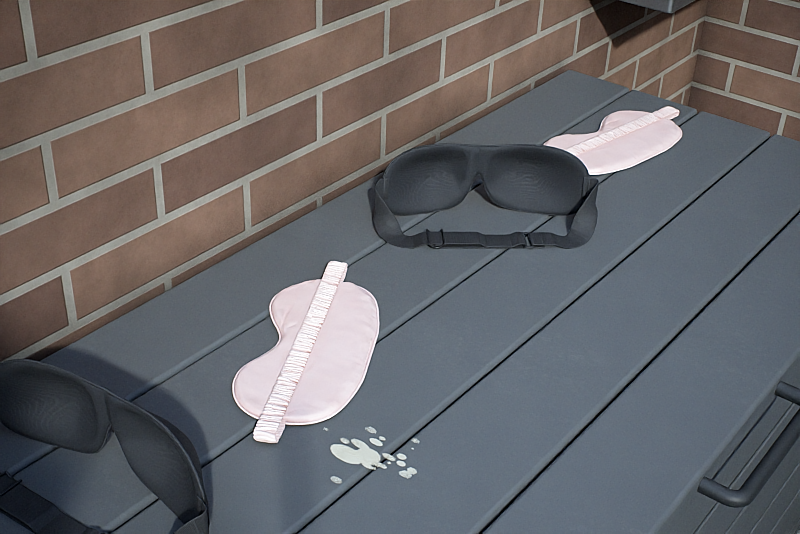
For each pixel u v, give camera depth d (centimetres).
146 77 92.9
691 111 143.8
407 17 120.1
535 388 93.4
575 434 89.2
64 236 92.1
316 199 119.0
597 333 100.6
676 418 90.7
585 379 94.7
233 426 87.8
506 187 118.3
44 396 84.1
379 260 109.7
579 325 101.5
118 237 97.2
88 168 91.5
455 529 79.3
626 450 87.2
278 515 79.7
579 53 157.1
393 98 123.7
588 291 106.5
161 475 80.1
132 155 95.0
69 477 82.2
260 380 91.4
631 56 172.1
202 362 94.6
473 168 116.1
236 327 99.2
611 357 97.5
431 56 126.7
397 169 113.7
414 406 90.8
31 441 85.3
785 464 121.5
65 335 96.4
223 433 87.0
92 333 97.5
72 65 86.3
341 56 113.3
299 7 105.3
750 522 116.9
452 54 130.1
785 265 111.9
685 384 94.7
